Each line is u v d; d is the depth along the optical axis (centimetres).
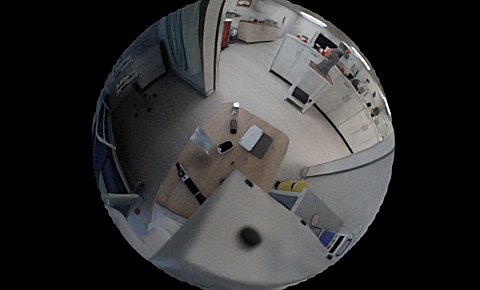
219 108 50.9
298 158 148.4
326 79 103.4
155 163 107.8
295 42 116.5
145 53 72.9
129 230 7.2
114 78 32.7
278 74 201.2
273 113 165.5
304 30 282.8
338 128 182.7
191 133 130.1
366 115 105.2
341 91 126.6
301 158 149.5
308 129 171.8
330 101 159.6
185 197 35.6
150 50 77.0
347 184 60.2
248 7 117.3
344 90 120.0
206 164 41.6
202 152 42.7
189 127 132.0
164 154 114.3
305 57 130.2
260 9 126.7
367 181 38.6
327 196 74.5
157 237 16.0
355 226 21.9
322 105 179.9
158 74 135.0
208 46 78.2
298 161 146.8
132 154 101.2
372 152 43.1
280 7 127.5
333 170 86.9
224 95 159.1
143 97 130.9
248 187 5.7
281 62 170.2
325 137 177.1
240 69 190.7
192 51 70.7
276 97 180.2
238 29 209.5
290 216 5.8
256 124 51.9
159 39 85.5
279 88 191.8
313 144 163.5
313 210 38.5
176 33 49.4
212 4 23.2
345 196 54.2
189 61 79.7
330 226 36.3
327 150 167.7
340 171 77.6
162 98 137.6
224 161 43.4
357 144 158.6
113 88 68.0
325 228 35.6
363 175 46.4
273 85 191.2
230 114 50.9
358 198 39.2
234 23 178.5
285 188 107.7
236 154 45.3
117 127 101.9
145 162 104.3
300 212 37.3
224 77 173.8
